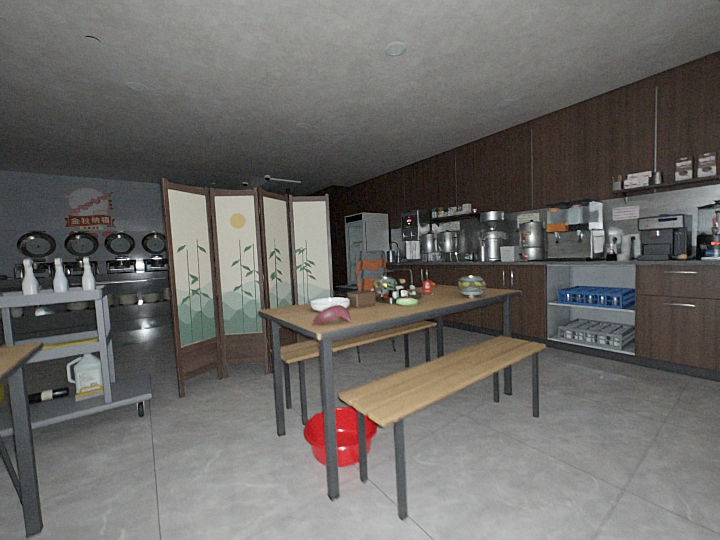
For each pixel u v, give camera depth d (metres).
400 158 4.941
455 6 1.910
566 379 2.399
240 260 2.696
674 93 2.693
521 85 2.876
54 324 4.326
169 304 5.144
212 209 2.638
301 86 2.730
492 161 4.088
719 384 2.206
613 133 3.051
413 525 1.176
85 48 2.136
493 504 1.257
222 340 2.709
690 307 2.280
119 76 2.470
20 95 2.678
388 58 2.391
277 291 2.890
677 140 2.699
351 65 2.459
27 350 1.133
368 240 5.530
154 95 2.771
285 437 1.789
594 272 3.242
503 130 3.939
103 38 2.049
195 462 1.602
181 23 1.950
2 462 1.672
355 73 2.570
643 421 1.792
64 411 1.891
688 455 1.493
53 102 2.814
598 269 3.212
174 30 2.006
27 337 4.172
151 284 5.357
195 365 2.489
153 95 2.771
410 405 1.221
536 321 3.181
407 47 2.273
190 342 2.452
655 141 2.811
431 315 1.673
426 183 5.030
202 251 2.565
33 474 1.198
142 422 2.030
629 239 2.903
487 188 4.173
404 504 1.201
